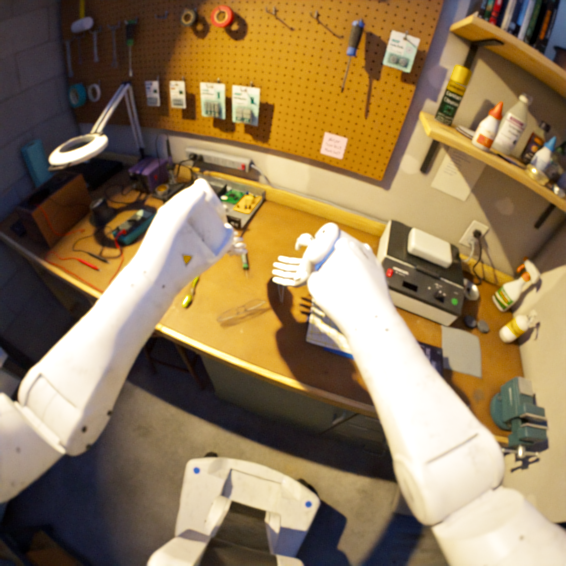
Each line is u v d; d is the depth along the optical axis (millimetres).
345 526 1013
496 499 156
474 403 619
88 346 235
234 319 696
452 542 131
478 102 556
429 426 212
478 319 820
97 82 796
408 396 240
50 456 155
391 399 249
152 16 564
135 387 1316
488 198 752
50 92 756
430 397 232
